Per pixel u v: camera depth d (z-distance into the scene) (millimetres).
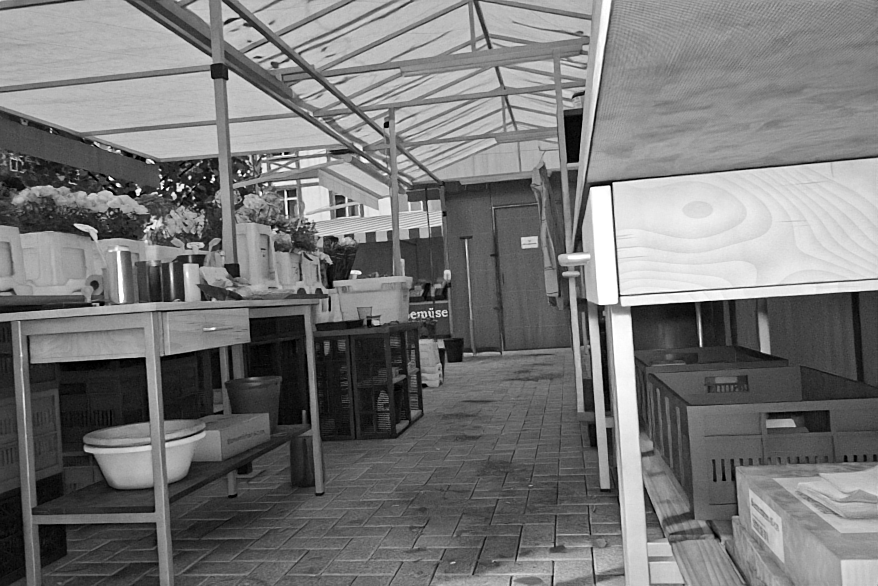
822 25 349
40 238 2784
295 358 4655
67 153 6272
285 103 5456
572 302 3433
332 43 5011
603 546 2160
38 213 3002
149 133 6558
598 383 2757
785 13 330
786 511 930
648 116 510
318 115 6035
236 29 4378
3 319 1900
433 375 6517
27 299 2273
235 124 6370
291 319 4770
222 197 3474
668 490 1637
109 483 2069
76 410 2817
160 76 4985
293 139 7034
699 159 701
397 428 4238
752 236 775
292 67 4893
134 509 1862
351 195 8609
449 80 6692
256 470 3519
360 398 4182
